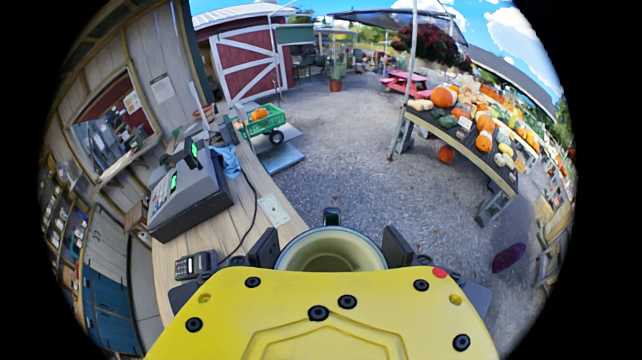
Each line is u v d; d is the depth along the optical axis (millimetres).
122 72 638
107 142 1408
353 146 2378
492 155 1002
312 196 1786
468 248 1042
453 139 1269
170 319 278
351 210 1612
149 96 977
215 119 1387
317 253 174
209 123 1336
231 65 3538
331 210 132
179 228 507
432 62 1179
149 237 1296
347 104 3633
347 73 6830
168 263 436
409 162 2033
